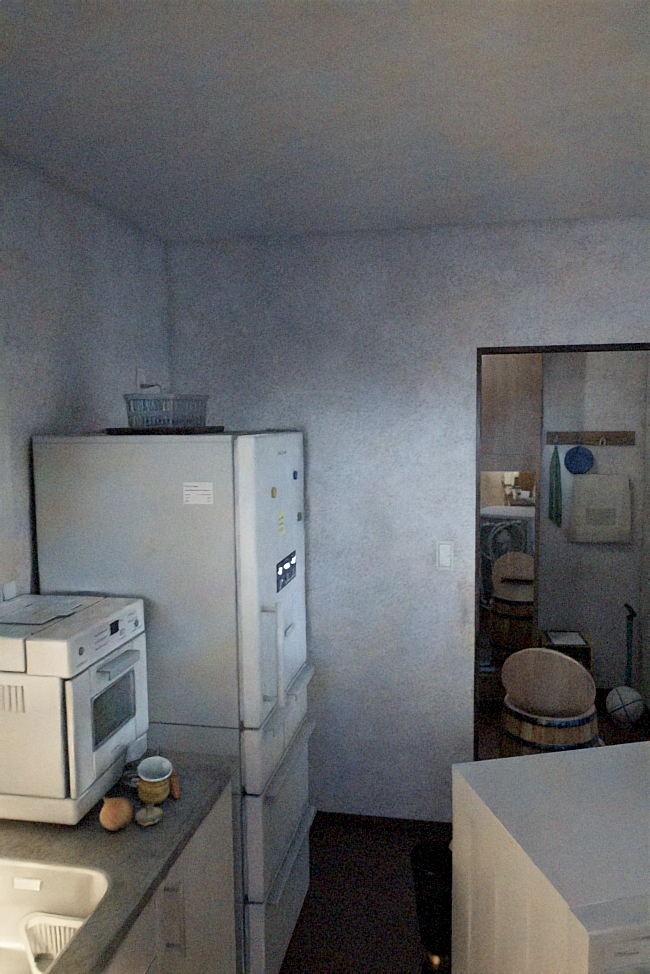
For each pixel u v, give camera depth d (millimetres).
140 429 2087
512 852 1576
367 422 3030
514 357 4203
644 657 4421
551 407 4536
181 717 2117
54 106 1752
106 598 1979
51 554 2145
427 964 2302
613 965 1304
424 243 2919
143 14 1357
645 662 4395
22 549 2135
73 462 2103
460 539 3005
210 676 2088
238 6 1334
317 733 3202
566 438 4522
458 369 2941
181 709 2115
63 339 2340
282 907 2342
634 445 4468
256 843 2112
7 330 2059
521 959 1550
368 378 3012
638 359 4417
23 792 1668
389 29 1420
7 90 1664
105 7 1333
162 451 2050
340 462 3067
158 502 2067
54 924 1510
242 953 2154
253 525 2022
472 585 3014
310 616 3156
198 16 1366
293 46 1481
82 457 2097
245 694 2074
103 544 2111
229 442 2010
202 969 1820
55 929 1537
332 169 2219
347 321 3005
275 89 1674
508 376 4219
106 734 1813
